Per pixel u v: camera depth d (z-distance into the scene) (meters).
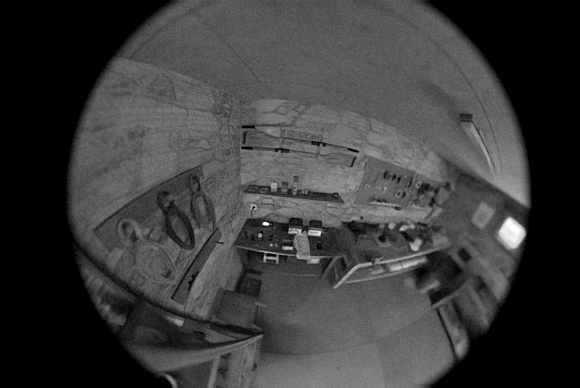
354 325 0.912
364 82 0.369
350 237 1.305
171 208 0.365
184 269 0.451
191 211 0.563
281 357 0.570
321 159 1.168
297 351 0.650
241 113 0.935
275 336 0.794
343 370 0.399
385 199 1.345
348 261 1.474
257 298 1.119
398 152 1.066
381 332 0.739
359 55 0.205
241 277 1.368
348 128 0.999
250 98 0.837
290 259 1.712
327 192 1.353
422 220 1.616
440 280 1.050
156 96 0.183
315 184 1.307
